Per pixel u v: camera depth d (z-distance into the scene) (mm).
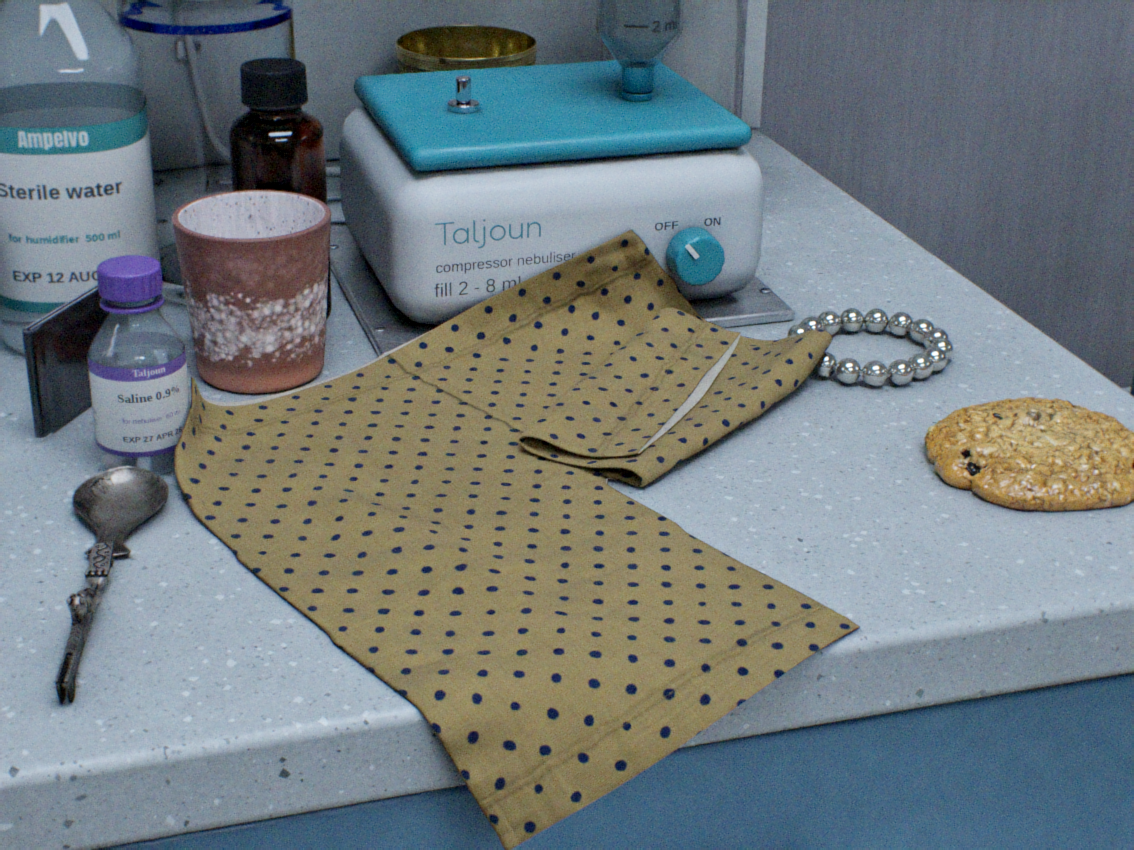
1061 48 1275
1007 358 878
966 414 793
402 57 1050
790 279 970
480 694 612
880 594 677
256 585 677
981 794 725
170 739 589
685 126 882
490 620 650
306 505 726
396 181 862
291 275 804
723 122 889
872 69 1239
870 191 1278
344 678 622
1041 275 1349
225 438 779
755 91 1214
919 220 1299
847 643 648
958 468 753
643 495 745
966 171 1294
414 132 866
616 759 615
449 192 850
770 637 644
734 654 636
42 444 780
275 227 854
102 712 602
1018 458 750
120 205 836
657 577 681
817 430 803
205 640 642
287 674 623
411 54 1040
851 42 1226
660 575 683
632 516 724
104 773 580
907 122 1264
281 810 605
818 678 649
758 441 792
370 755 606
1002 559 702
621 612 658
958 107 1271
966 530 722
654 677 625
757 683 628
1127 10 1278
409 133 865
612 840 680
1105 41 1283
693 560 693
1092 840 754
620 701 619
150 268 728
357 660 632
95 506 726
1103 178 1330
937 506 740
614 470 761
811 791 698
